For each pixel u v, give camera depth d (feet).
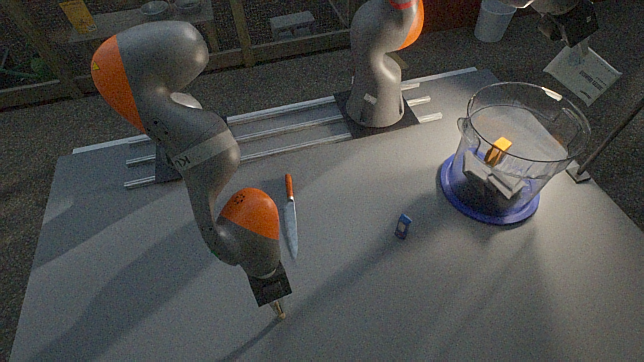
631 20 11.269
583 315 3.174
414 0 3.409
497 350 3.017
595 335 3.071
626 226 3.708
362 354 3.022
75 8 8.522
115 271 3.536
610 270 3.422
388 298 3.308
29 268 6.564
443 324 3.155
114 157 4.472
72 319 3.258
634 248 3.555
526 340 3.059
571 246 3.584
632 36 10.721
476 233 3.699
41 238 3.785
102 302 3.348
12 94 9.066
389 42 3.714
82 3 8.518
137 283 3.454
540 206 3.882
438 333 3.110
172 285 3.434
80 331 3.192
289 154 4.433
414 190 4.052
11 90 8.987
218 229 2.340
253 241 2.409
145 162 4.377
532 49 10.432
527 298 3.278
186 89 9.671
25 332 3.198
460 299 3.286
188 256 3.617
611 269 3.428
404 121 4.622
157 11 9.505
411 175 4.186
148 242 3.725
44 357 3.067
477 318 3.180
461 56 10.302
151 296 3.372
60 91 9.350
